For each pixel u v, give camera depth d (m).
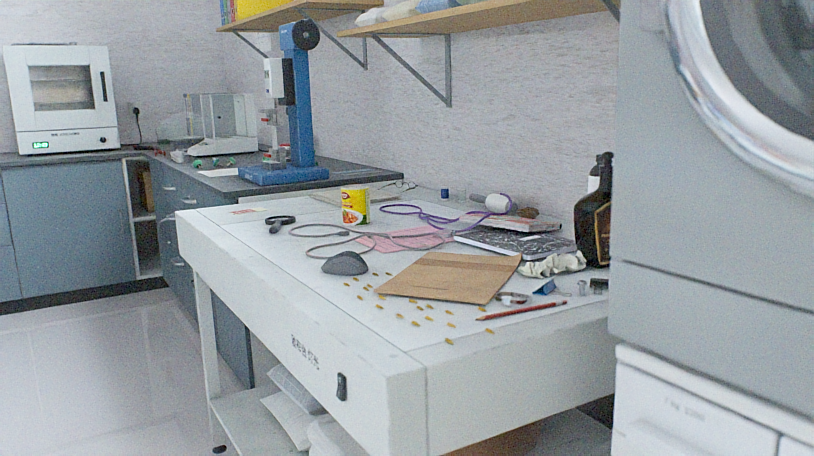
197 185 2.658
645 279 0.762
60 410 2.486
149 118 4.341
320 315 1.060
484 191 2.072
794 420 0.645
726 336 0.679
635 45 0.726
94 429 2.338
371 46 2.601
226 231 1.720
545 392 0.980
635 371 0.816
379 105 2.611
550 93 1.750
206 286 2.038
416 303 1.106
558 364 0.983
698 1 0.608
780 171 0.557
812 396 0.608
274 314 1.225
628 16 0.729
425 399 0.868
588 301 1.092
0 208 3.432
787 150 0.549
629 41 0.732
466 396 0.902
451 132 2.189
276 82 2.338
